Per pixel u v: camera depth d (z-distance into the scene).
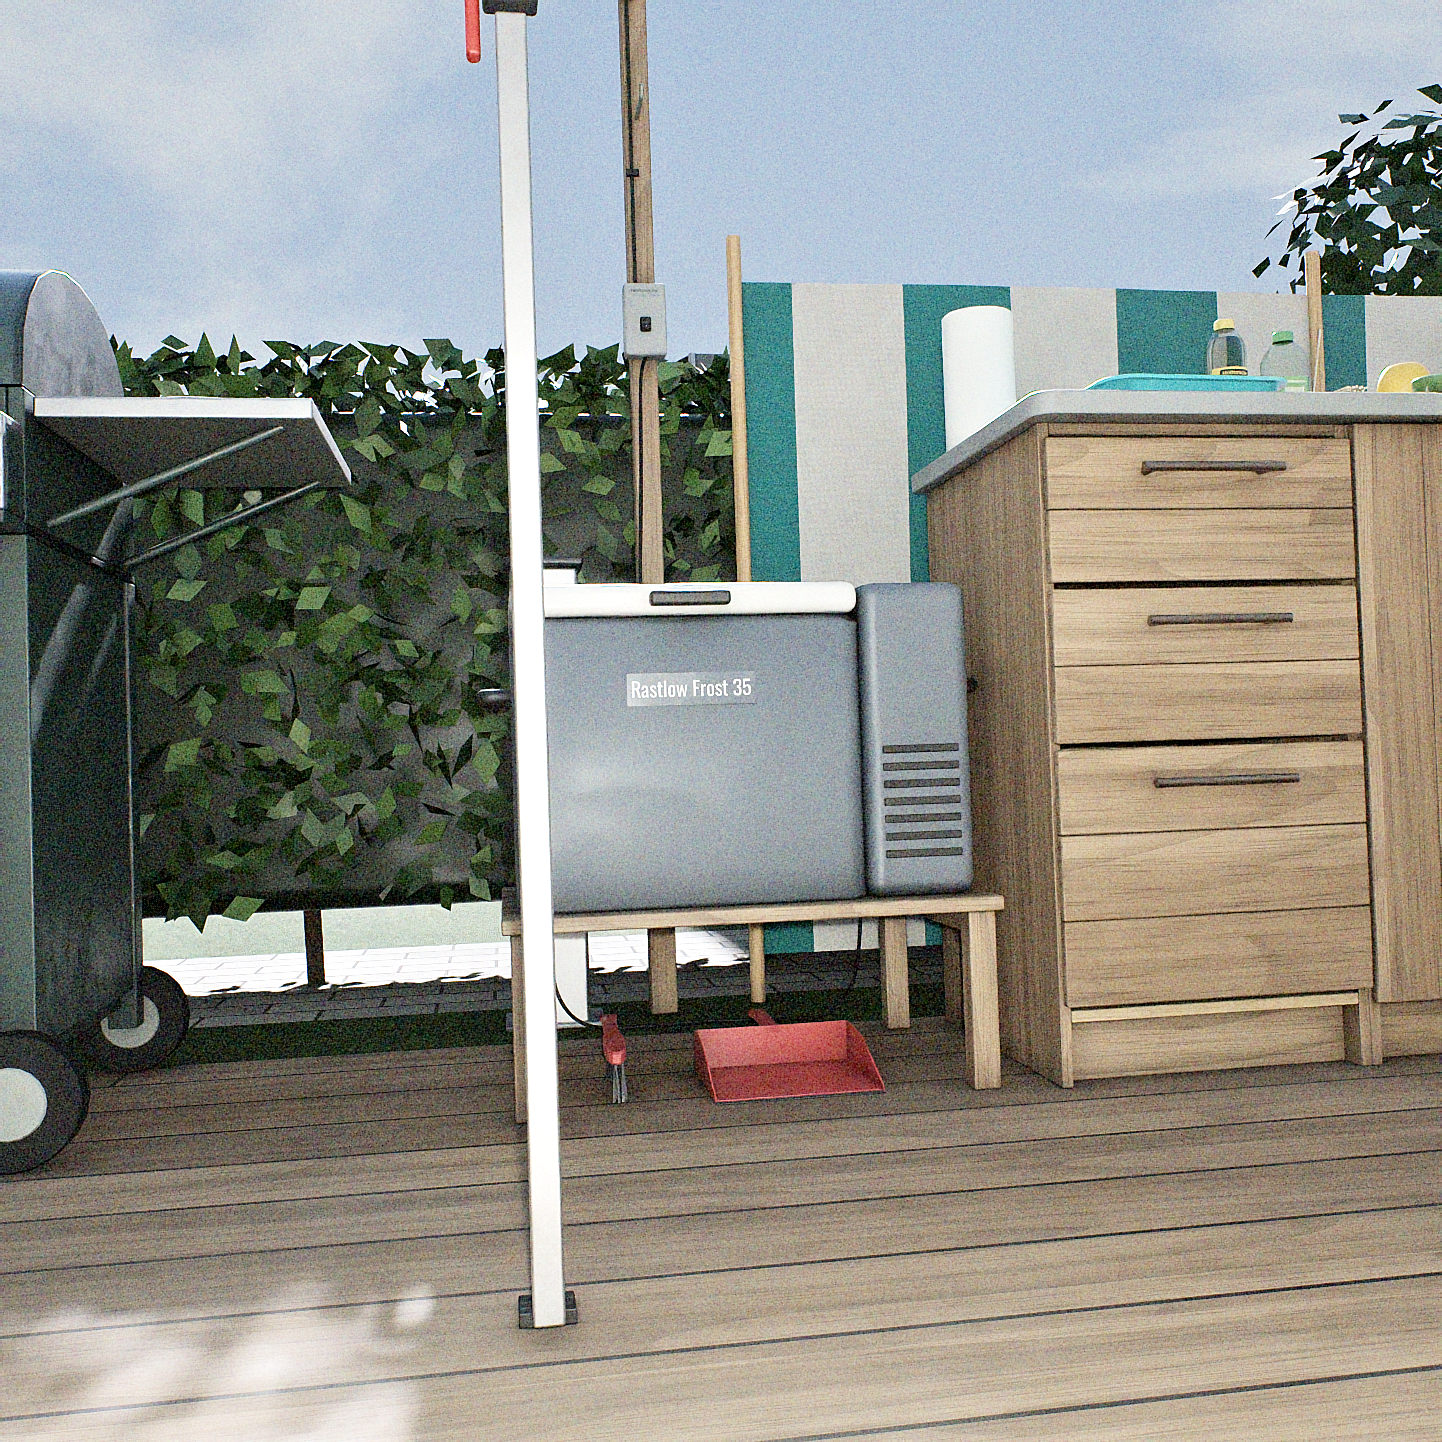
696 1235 1.233
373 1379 0.966
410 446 2.532
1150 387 1.741
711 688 1.712
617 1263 1.171
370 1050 2.080
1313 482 1.771
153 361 2.512
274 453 1.788
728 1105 1.685
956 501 2.046
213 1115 1.719
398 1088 1.830
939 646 1.760
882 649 1.748
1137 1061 1.766
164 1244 1.256
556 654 1.683
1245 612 1.751
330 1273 1.170
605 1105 1.705
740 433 2.398
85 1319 1.089
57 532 1.653
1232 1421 0.866
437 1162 1.485
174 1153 1.554
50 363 1.652
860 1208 1.291
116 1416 0.923
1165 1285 1.086
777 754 1.723
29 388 1.575
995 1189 1.334
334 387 2.531
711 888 1.705
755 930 2.378
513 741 1.695
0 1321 1.090
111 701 1.879
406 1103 1.748
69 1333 1.062
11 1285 1.167
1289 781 1.718
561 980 2.217
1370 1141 1.450
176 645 2.441
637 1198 1.342
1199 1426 0.861
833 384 2.434
